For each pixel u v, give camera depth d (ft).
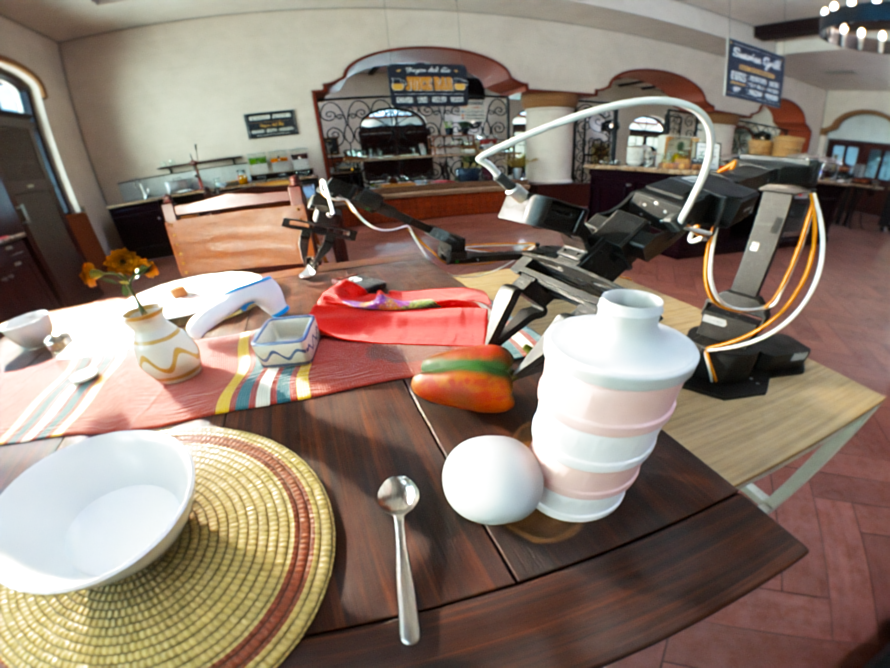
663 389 0.498
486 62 14.903
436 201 17.550
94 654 0.439
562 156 18.483
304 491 0.861
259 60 12.299
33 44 7.928
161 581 0.614
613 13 12.433
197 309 1.973
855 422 1.614
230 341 1.676
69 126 10.904
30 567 0.503
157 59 11.066
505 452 0.713
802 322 5.955
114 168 13.031
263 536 0.738
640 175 10.005
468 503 0.705
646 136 29.159
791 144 11.155
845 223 15.726
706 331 1.966
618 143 28.513
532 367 0.995
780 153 11.637
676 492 0.789
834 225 15.843
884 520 2.275
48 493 0.686
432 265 2.624
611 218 0.925
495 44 14.171
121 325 1.939
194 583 0.618
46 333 1.749
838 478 2.841
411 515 0.801
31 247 7.166
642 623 0.516
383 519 0.793
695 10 12.440
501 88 16.856
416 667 0.482
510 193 0.785
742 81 9.095
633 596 0.570
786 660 1.494
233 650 0.491
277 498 0.840
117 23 9.271
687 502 0.757
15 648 0.406
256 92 13.058
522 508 0.666
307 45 12.428
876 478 2.716
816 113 20.826
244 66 12.281
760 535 0.639
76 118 11.336
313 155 15.288
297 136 14.617
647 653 1.799
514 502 0.658
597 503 0.699
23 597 0.519
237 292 1.721
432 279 2.334
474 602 0.597
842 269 8.838
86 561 0.596
